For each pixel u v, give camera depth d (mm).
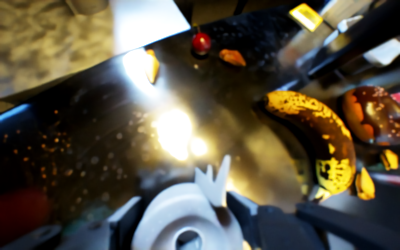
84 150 99
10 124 93
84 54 208
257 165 118
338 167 100
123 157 102
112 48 221
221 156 115
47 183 86
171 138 114
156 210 58
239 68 152
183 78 135
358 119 134
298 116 114
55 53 200
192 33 159
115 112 113
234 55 139
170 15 272
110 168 98
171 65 138
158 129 114
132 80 125
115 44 224
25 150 90
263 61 164
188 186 78
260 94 145
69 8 240
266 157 122
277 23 204
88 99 112
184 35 156
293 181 118
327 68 140
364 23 112
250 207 57
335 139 101
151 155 106
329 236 105
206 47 132
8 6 218
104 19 241
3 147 87
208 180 62
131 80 125
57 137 98
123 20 247
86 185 91
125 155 103
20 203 78
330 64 135
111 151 102
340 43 131
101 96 115
